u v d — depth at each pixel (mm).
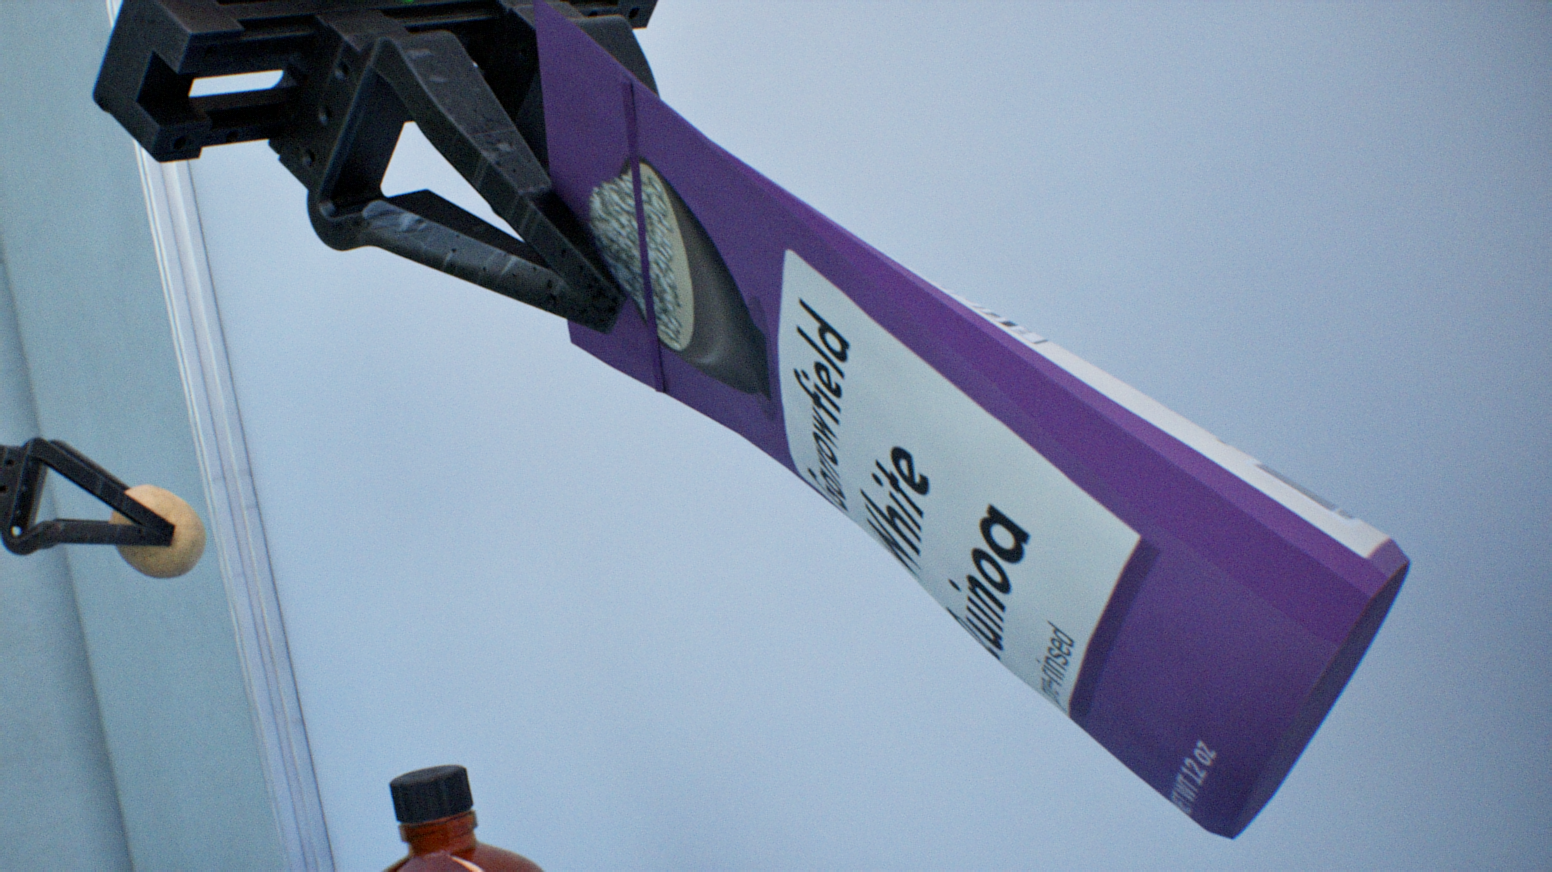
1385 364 715
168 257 1935
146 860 3025
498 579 1466
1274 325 759
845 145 983
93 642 3050
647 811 1322
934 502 574
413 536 1601
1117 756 597
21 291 3027
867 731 1067
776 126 1033
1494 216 661
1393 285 705
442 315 1464
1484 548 691
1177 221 794
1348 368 730
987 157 890
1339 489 745
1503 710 696
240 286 1871
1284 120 735
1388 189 698
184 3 631
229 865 2591
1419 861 743
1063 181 849
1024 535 555
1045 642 576
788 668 1127
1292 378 756
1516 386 666
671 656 1249
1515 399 668
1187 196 786
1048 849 946
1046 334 878
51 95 2641
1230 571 526
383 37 634
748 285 586
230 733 2459
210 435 1942
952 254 926
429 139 634
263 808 2395
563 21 567
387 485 1630
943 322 541
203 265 1943
